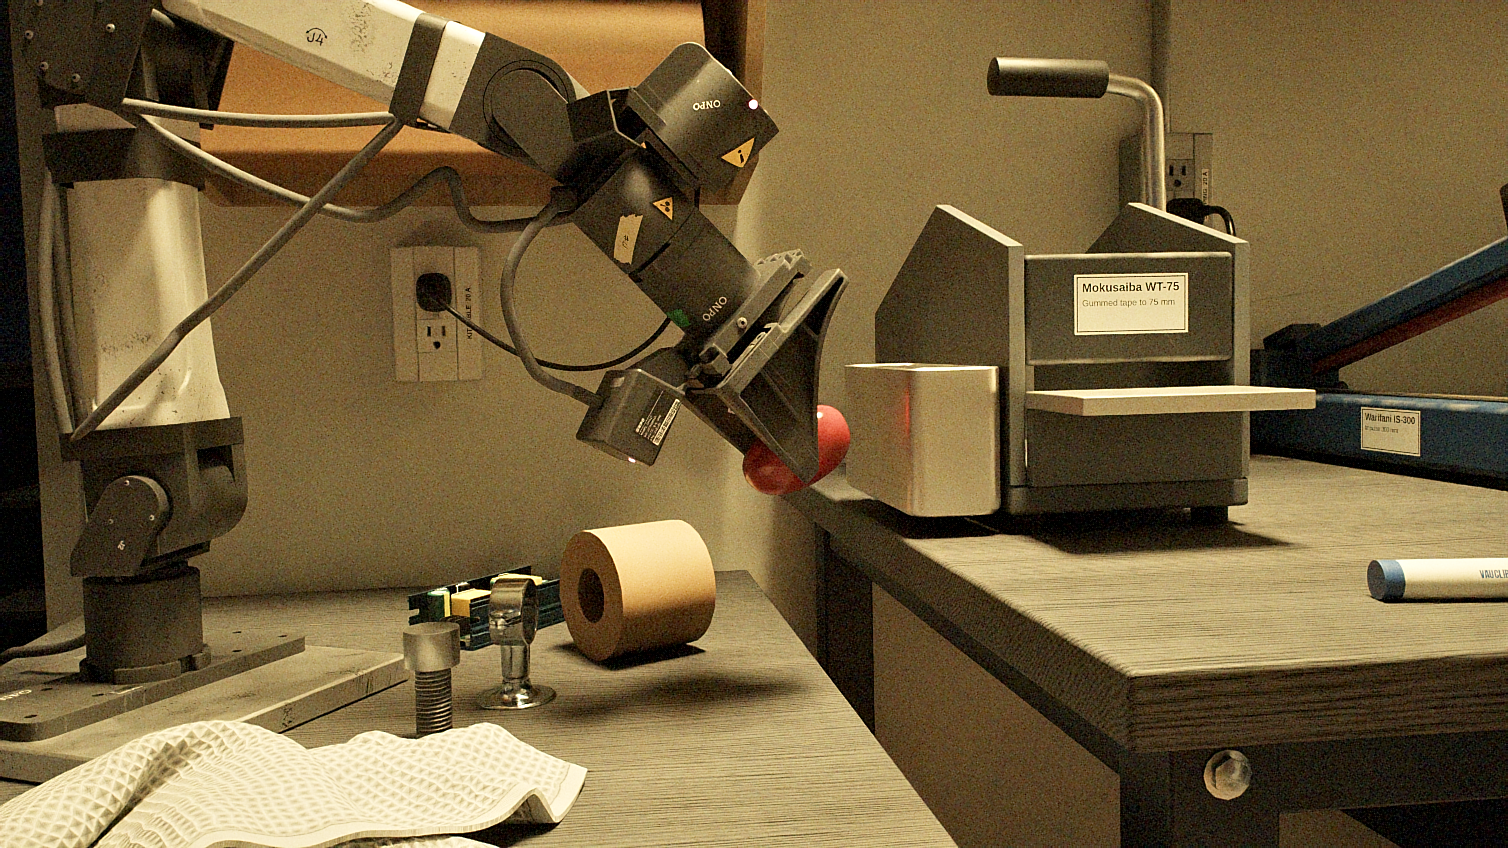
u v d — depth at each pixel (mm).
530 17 955
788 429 700
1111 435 704
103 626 704
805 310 681
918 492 701
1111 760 517
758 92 987
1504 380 1273
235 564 1105
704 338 698
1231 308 721
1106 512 797
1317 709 429
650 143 667
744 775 605
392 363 1114
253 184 683
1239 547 656
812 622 1184
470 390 1125
